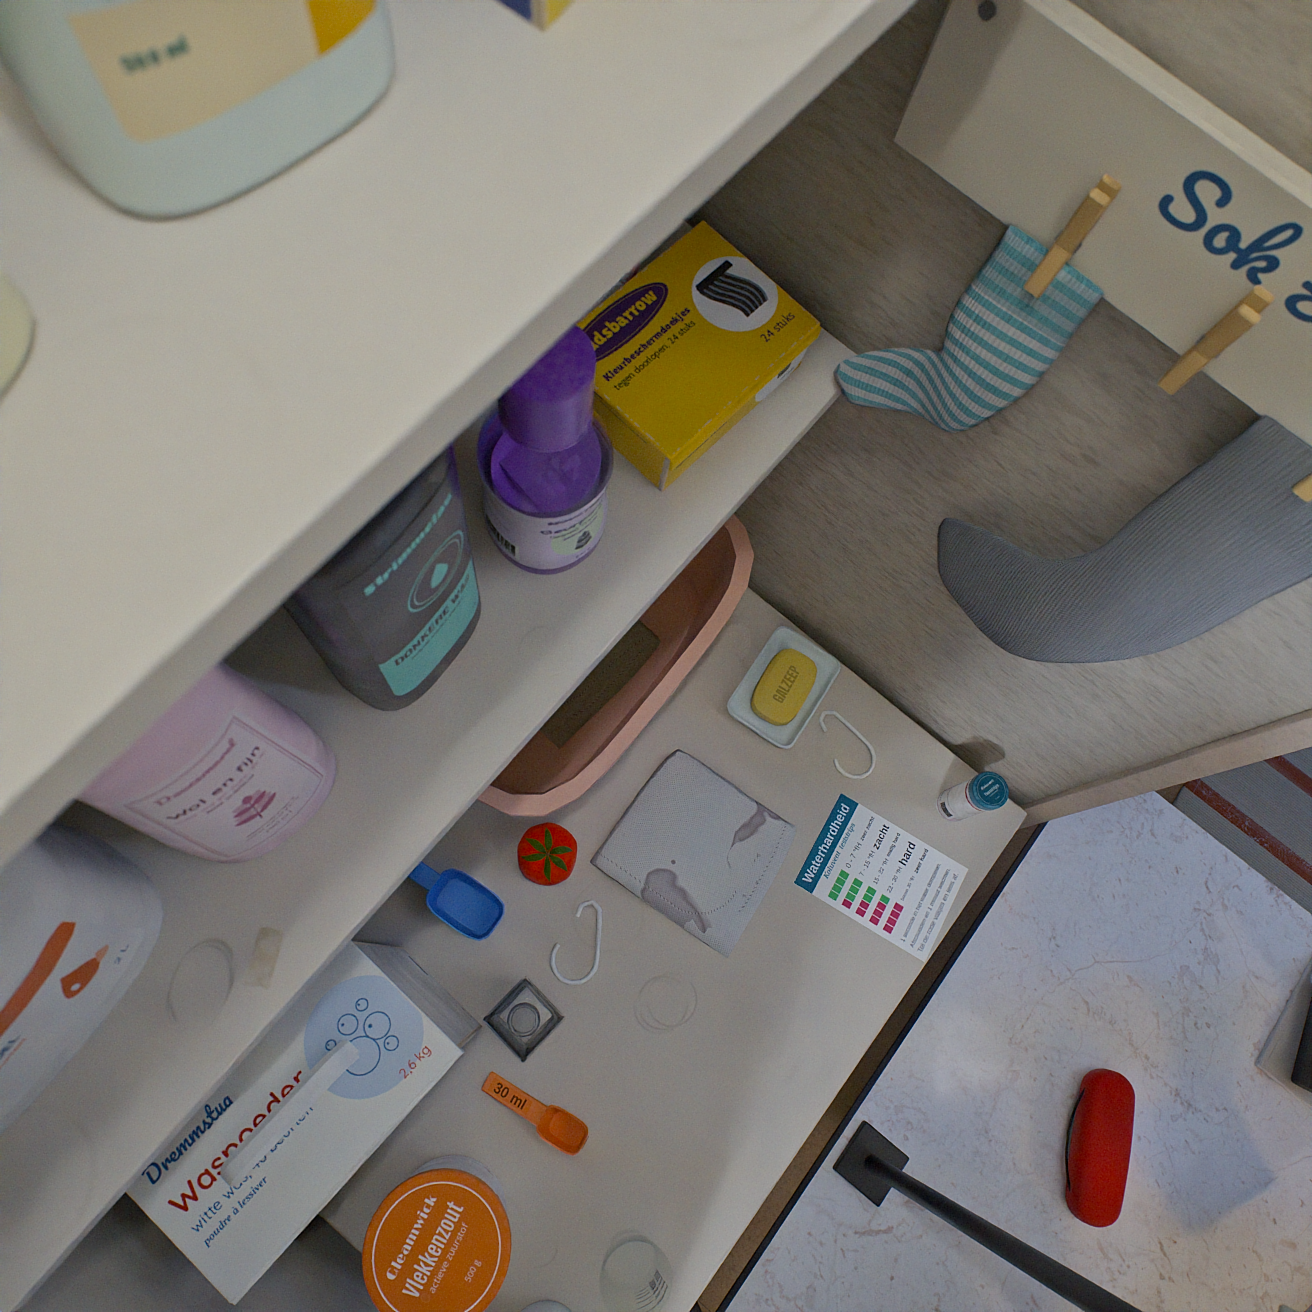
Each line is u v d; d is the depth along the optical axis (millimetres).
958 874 1015
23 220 207
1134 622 645
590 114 233
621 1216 889
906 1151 1084
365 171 221
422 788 559
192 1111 506
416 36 233
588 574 607
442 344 212
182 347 204
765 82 243
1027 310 526
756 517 973
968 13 436
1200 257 451
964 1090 1110
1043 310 520
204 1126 630
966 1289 1054
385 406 206
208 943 522
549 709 581
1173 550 577
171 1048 507
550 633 593
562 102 233
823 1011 961
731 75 242
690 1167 908
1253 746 721
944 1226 1068
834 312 678
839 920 987
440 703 573
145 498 194
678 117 236
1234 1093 1147
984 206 505
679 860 971
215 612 191
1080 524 678
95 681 183
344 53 206
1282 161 407
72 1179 485
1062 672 827
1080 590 655
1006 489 700
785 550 985
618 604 604
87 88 178
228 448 199
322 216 217
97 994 473
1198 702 740
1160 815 1231
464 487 612
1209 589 583
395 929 932
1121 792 894
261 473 198
